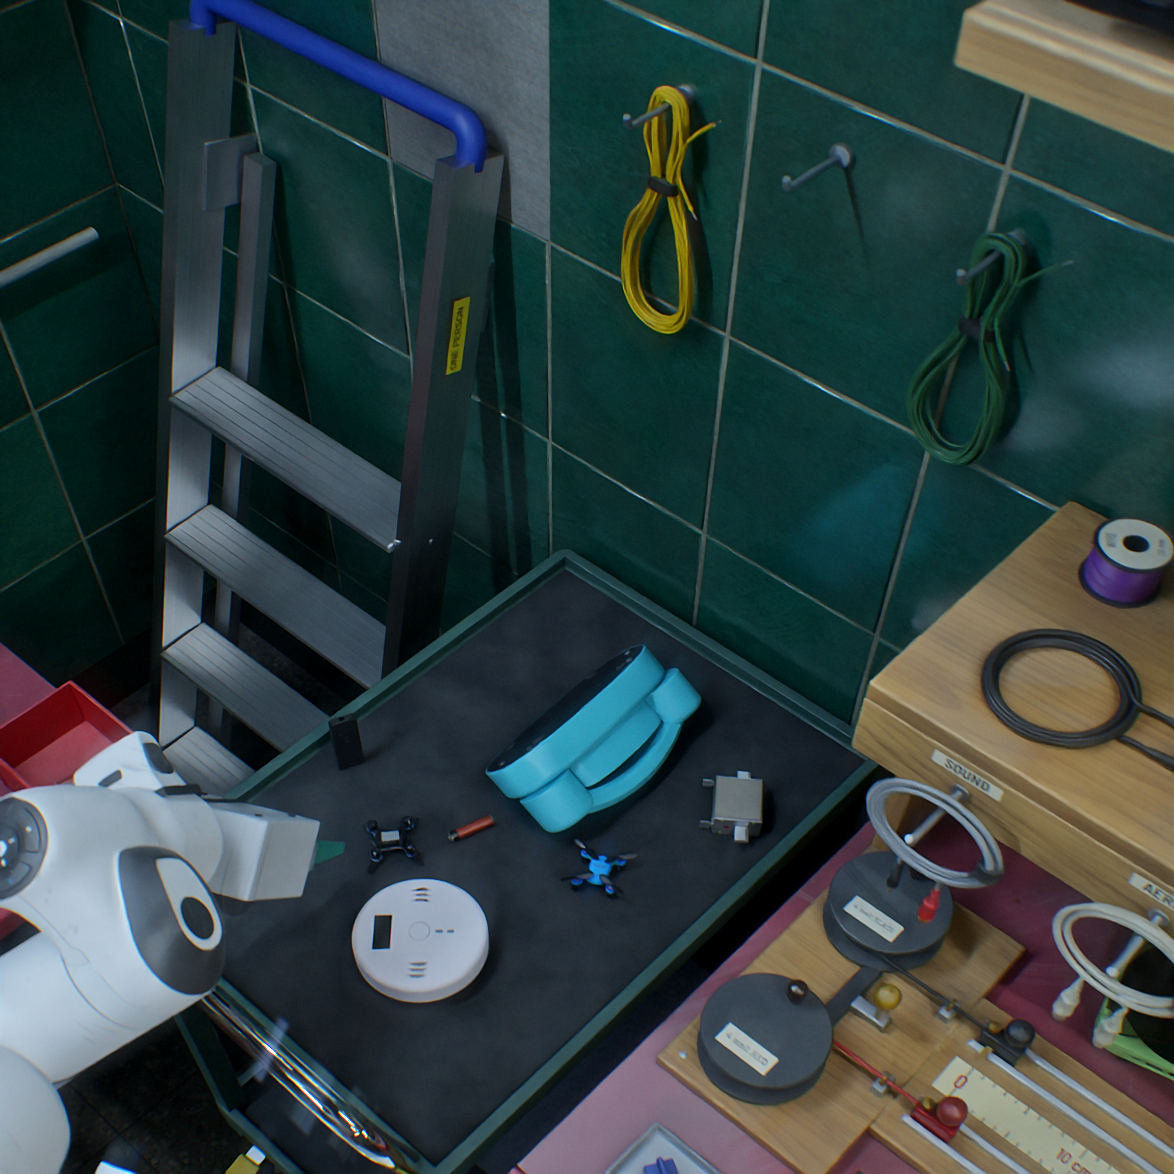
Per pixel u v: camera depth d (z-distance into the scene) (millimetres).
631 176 1267
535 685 1583
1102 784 991
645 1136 1198
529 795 1440
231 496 1920
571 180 1321
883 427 1254
